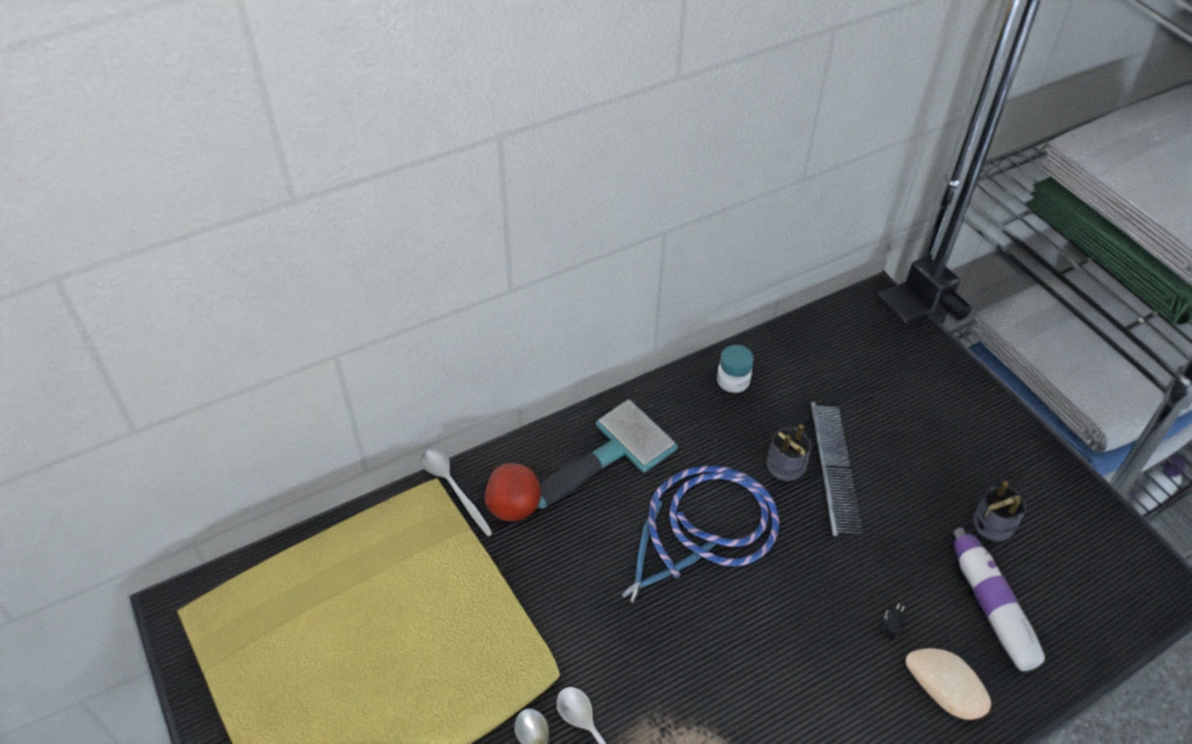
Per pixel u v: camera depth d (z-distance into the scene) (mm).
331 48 819
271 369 1018
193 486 1073
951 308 1350
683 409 1261
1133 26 1402
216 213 867
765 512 1154
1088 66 1411
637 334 1294
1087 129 1266
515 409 1269
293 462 1127
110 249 839
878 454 1219
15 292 819
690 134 1097
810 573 1111
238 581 1046
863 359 1320
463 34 872
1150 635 1065
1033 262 1739
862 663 1044
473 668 980
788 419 1252
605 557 1121
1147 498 1854
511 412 1269
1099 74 1441
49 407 912
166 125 792
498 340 1163
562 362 1253
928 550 1133
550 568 1111
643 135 1061
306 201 905
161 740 1365
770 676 1033
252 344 984
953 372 1307
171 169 819
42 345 866
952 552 1131
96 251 833
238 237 894
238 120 820
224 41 771
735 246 1274
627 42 968
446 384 1169
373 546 1069
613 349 1289
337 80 841
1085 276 1541
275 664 983
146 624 1062
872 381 1295
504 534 1138
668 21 977
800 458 1160
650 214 1151
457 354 1144
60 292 841
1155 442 1200
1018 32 1094
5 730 1183
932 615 1080
